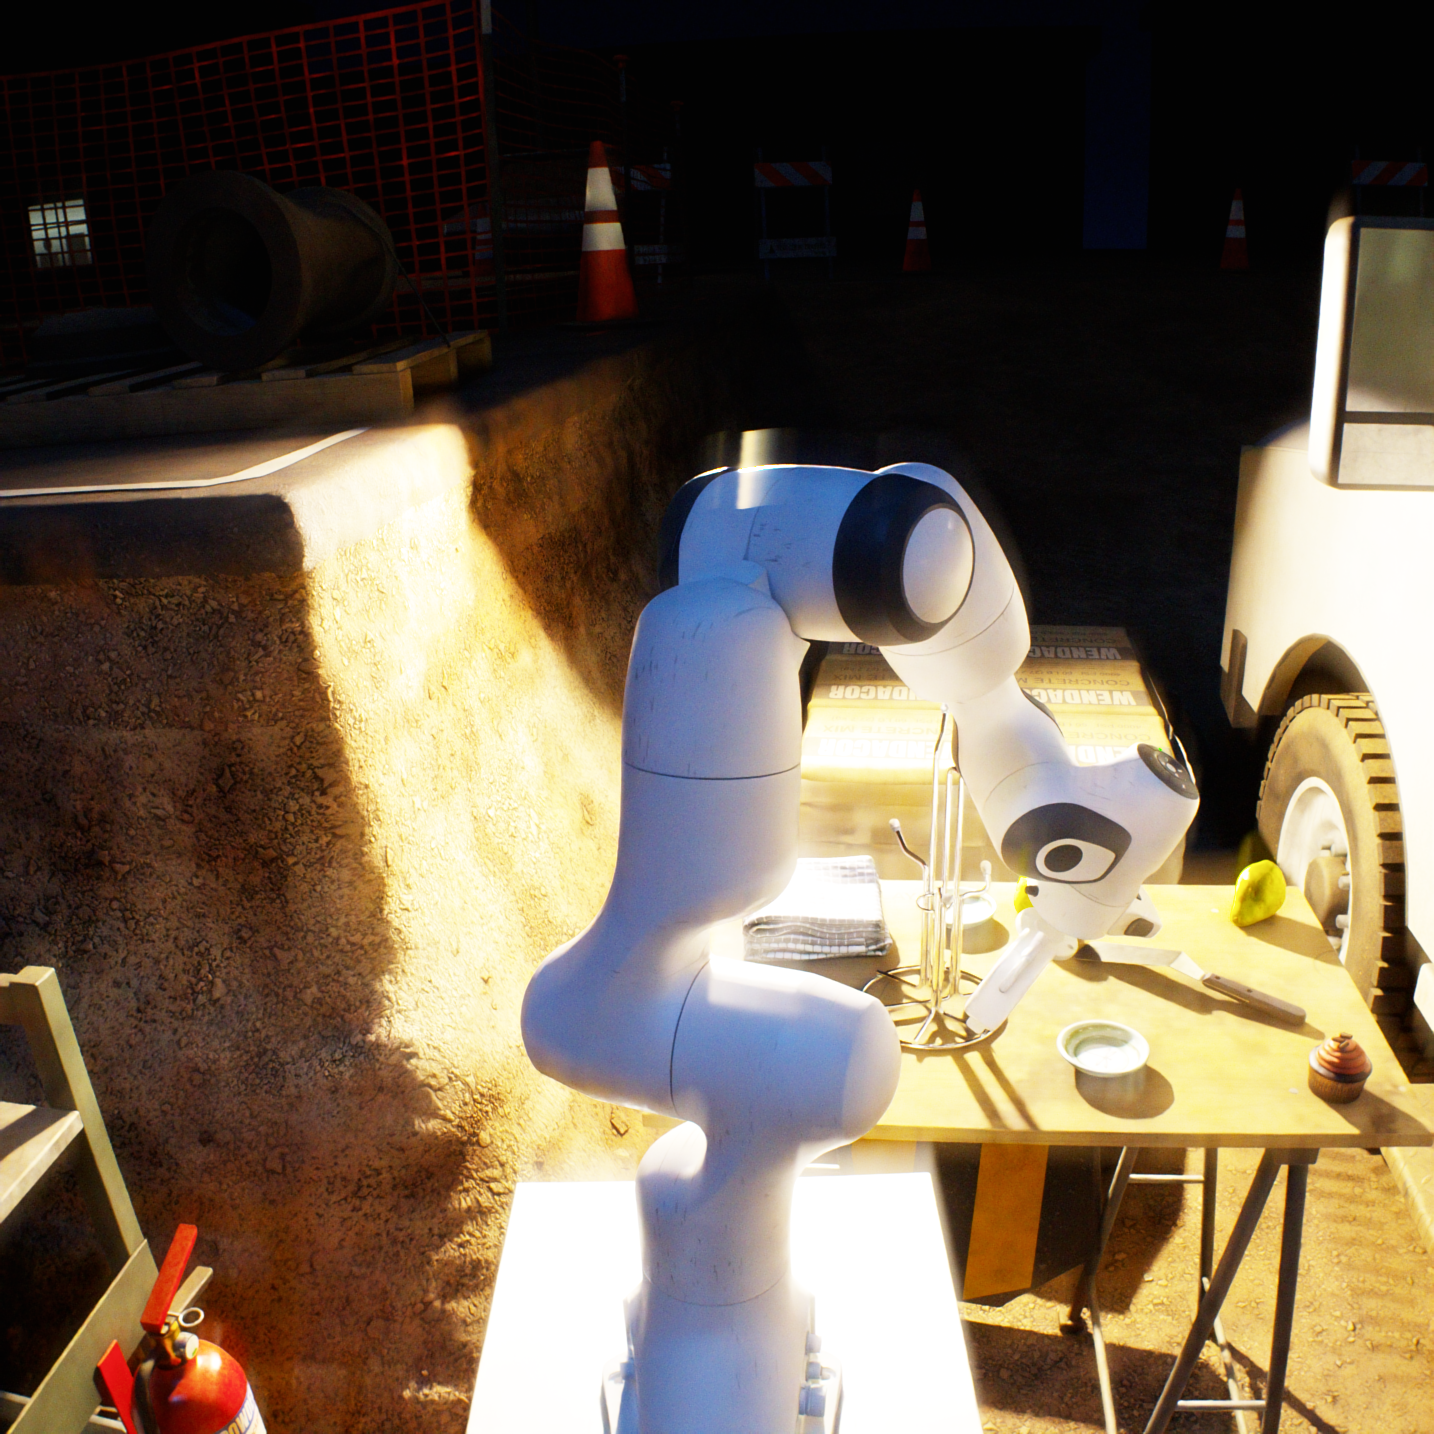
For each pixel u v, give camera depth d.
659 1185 0.830
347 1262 1.777
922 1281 1.022
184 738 1.755
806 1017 0.750
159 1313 1.227
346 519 1.802
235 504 1.667
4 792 1.850
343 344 3.214
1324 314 1.362
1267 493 2.630
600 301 4.721
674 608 0.715
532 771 2.514
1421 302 1.286
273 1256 1.783
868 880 1.575
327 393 2.387
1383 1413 1.676
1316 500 2.311
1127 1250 2.054
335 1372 1.735
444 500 2.207
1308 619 2.368
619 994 0.770
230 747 1.752
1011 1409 1.770
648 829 0.736
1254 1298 1.923
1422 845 1.814
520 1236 1.097
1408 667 1.879
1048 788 1.013
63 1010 1.245
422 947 1.903
